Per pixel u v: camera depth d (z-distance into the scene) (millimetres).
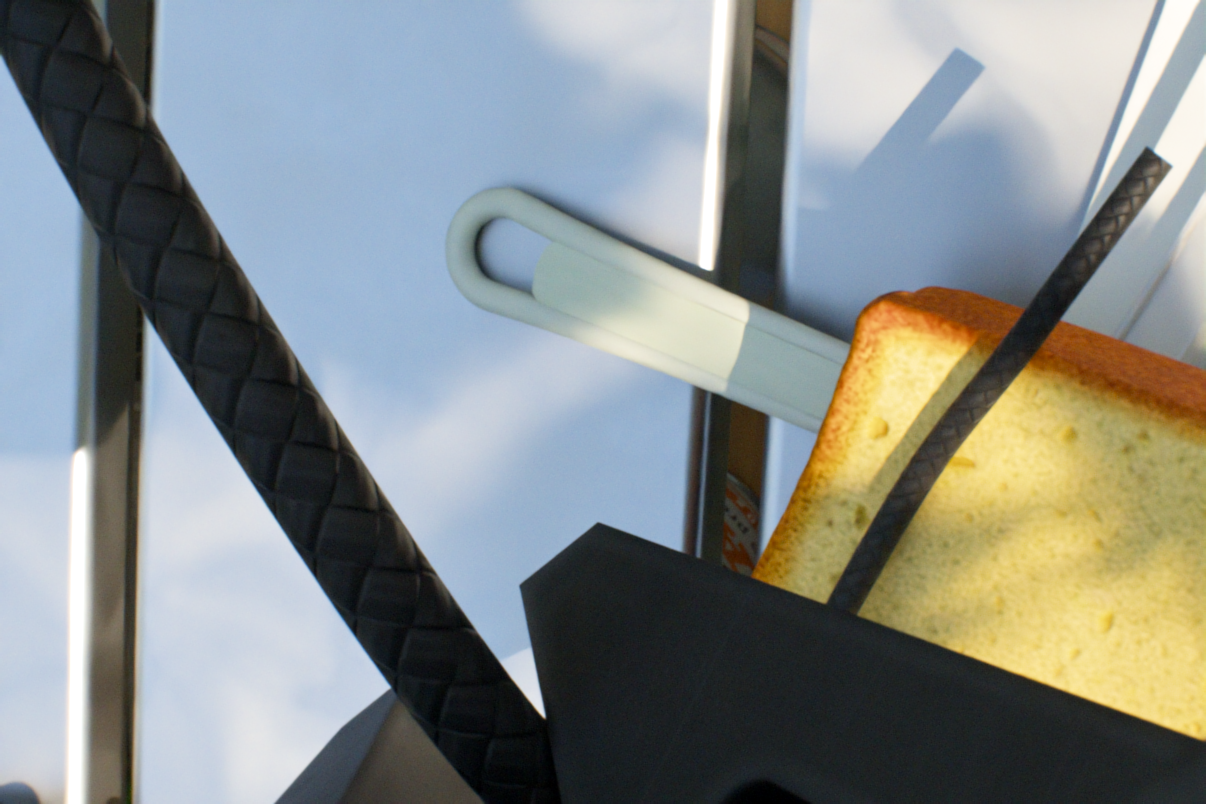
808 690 74
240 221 303
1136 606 242
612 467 294
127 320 320
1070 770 64
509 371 296
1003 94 276
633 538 85
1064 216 276
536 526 298
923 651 71
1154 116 270
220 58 301
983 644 250
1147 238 267
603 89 288
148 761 316
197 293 76
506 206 288
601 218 291
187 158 303
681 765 76
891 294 253
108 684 325
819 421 274
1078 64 274
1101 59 273
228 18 300
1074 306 270
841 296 284
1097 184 273
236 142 301
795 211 284
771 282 702
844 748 71
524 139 292
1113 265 269
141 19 316
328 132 298
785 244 286
